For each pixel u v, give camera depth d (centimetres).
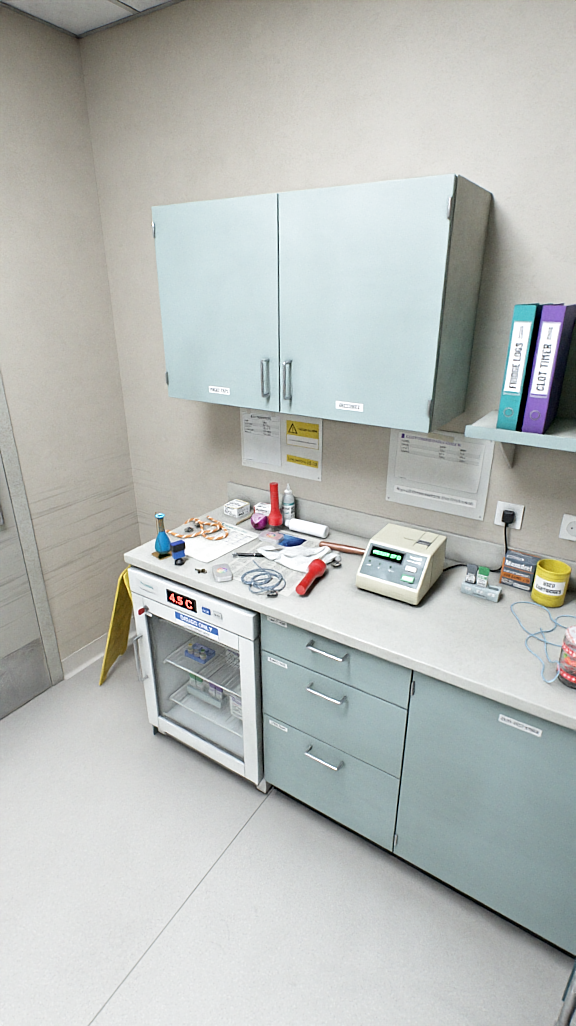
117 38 197.1
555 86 134.3
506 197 147.7
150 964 153.2
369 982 149.3
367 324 146.1
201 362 182.4
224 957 154.8
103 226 230.9
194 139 193.6
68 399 235.5
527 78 136.8
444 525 190.2
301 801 200.3
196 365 184.0
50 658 255.2
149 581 191.4
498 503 176.1
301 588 166.1
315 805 186.8
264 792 203.7
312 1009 143.6
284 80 169.6
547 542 172.6
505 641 146.9
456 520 187.1
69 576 255.9
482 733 138.7
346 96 161.3
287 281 154.9
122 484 271.6
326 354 155.8
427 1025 140.5
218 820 194.8
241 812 197.8
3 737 230.8
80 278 228.1
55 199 211.9
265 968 152.3
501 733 135.5
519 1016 142.3
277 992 147.1
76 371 235.9
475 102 144.4
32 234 207.2
